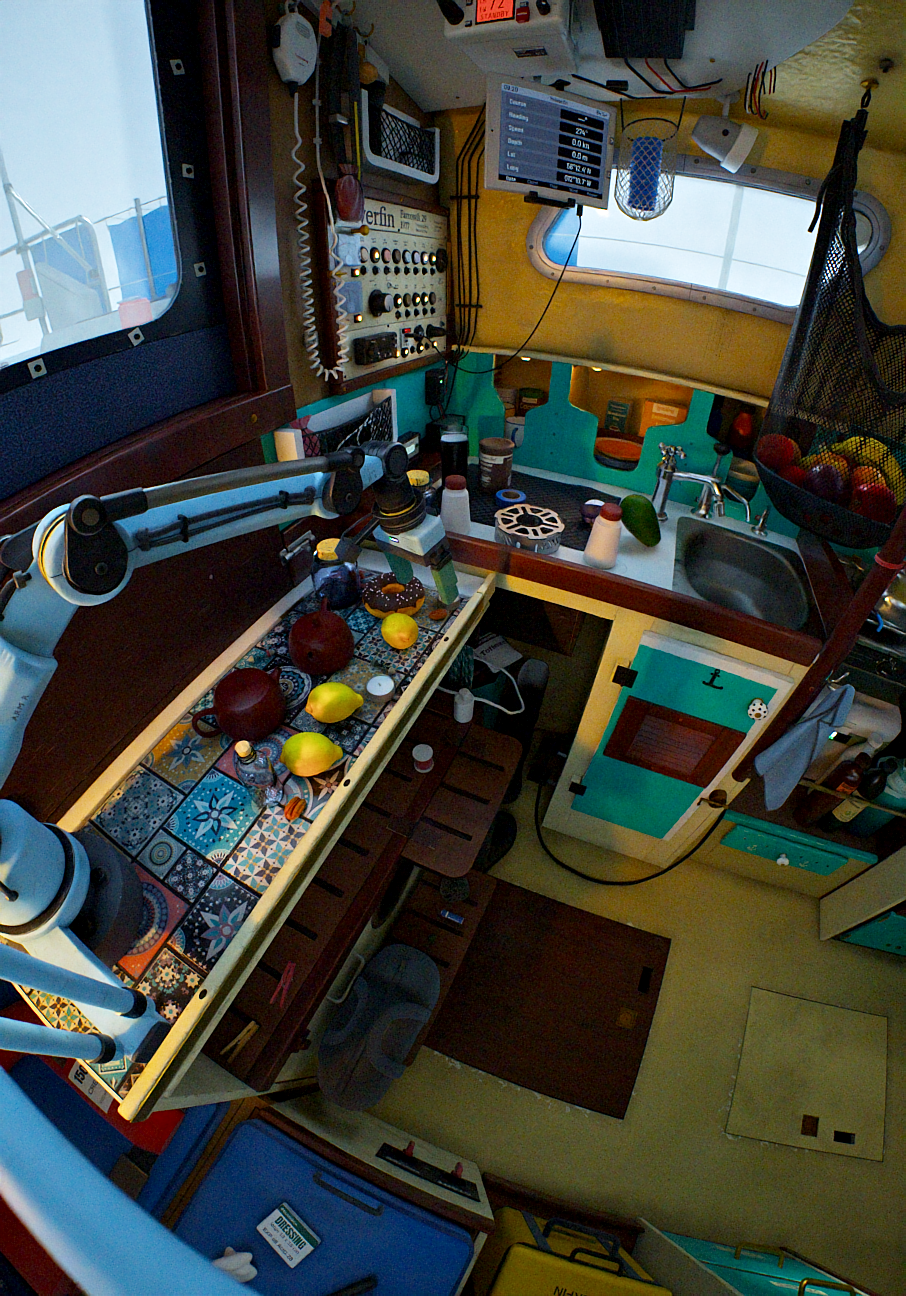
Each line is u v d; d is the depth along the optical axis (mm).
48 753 435
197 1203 376
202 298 468
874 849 950
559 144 481
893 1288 369
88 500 236
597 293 806
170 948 381
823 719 675
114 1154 402
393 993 674
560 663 1648
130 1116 251
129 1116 251
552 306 867
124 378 426
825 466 599
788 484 649
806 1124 688
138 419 467
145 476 456
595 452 1139
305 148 438
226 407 526
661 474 883
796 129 410
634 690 857
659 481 901
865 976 928
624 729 921
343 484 439
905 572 671
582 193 548
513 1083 868
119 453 418
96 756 503
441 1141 759
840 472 623
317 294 601
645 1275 409
